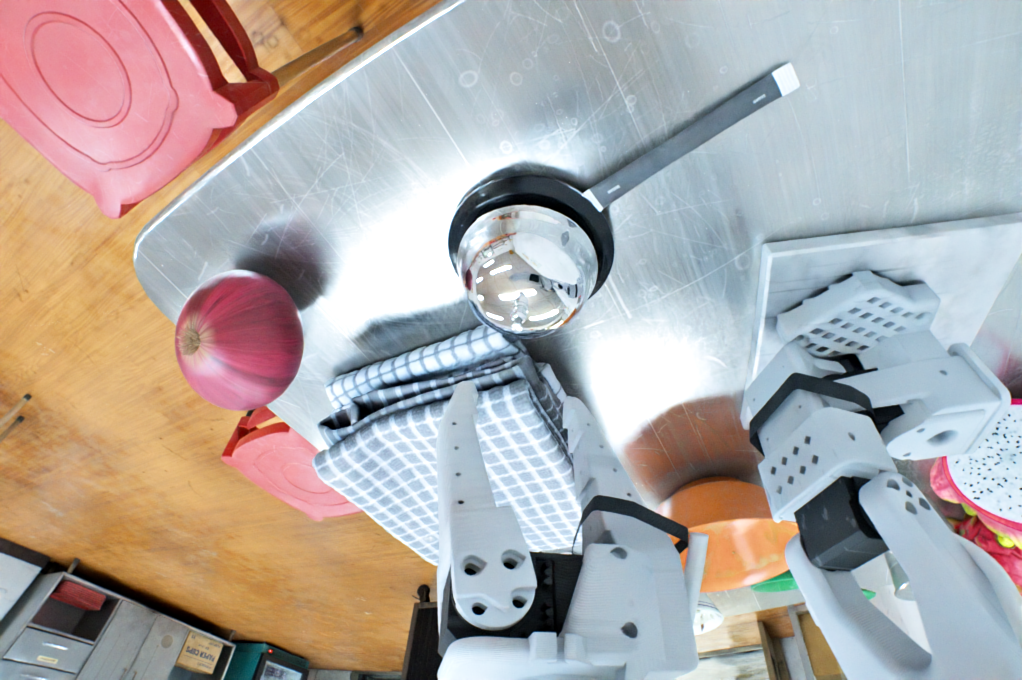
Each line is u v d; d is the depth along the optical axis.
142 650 3.276
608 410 0.337
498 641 0.101
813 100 0.193
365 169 0.233
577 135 0.216
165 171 0.535
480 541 0.119
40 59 0.451
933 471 0.326
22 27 0.431
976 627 0.127
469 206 0.236
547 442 0.264
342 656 4.181
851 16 0.170
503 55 0.195
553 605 0.118
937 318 0.249
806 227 0.235
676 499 0.366
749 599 0.575
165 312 0.307
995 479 0.285
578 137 0.216
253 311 0.240
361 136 0.222
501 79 0.202
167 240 0.268
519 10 0.183
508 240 0.211
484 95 0.207
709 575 0.410
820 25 0.173
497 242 0.213
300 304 0.293
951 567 0.137
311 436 0.386
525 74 0.200
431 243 0.259
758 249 0.246
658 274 0.262
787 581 0.518
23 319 1.426
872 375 0.226
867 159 0.207
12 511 2.661
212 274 0.282
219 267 0.279
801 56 0.182
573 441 0.176
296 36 0.845
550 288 0.214
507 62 0.197
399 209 0.247
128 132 0.504
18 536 2.989
